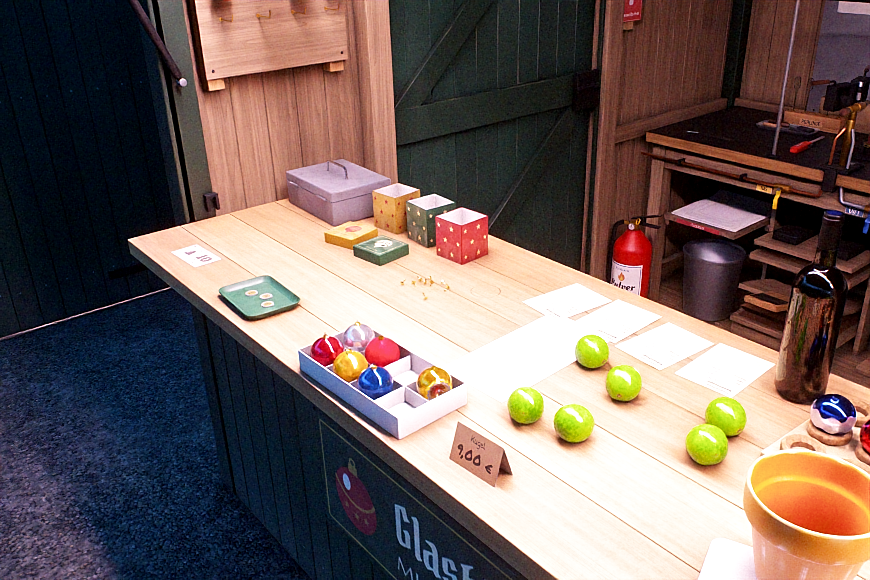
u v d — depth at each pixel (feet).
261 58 6.680
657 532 3.281
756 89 11.362
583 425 3.752
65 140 10.742
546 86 9.121
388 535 5.259
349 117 7.636
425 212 5.981
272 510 7.232
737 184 9.716
